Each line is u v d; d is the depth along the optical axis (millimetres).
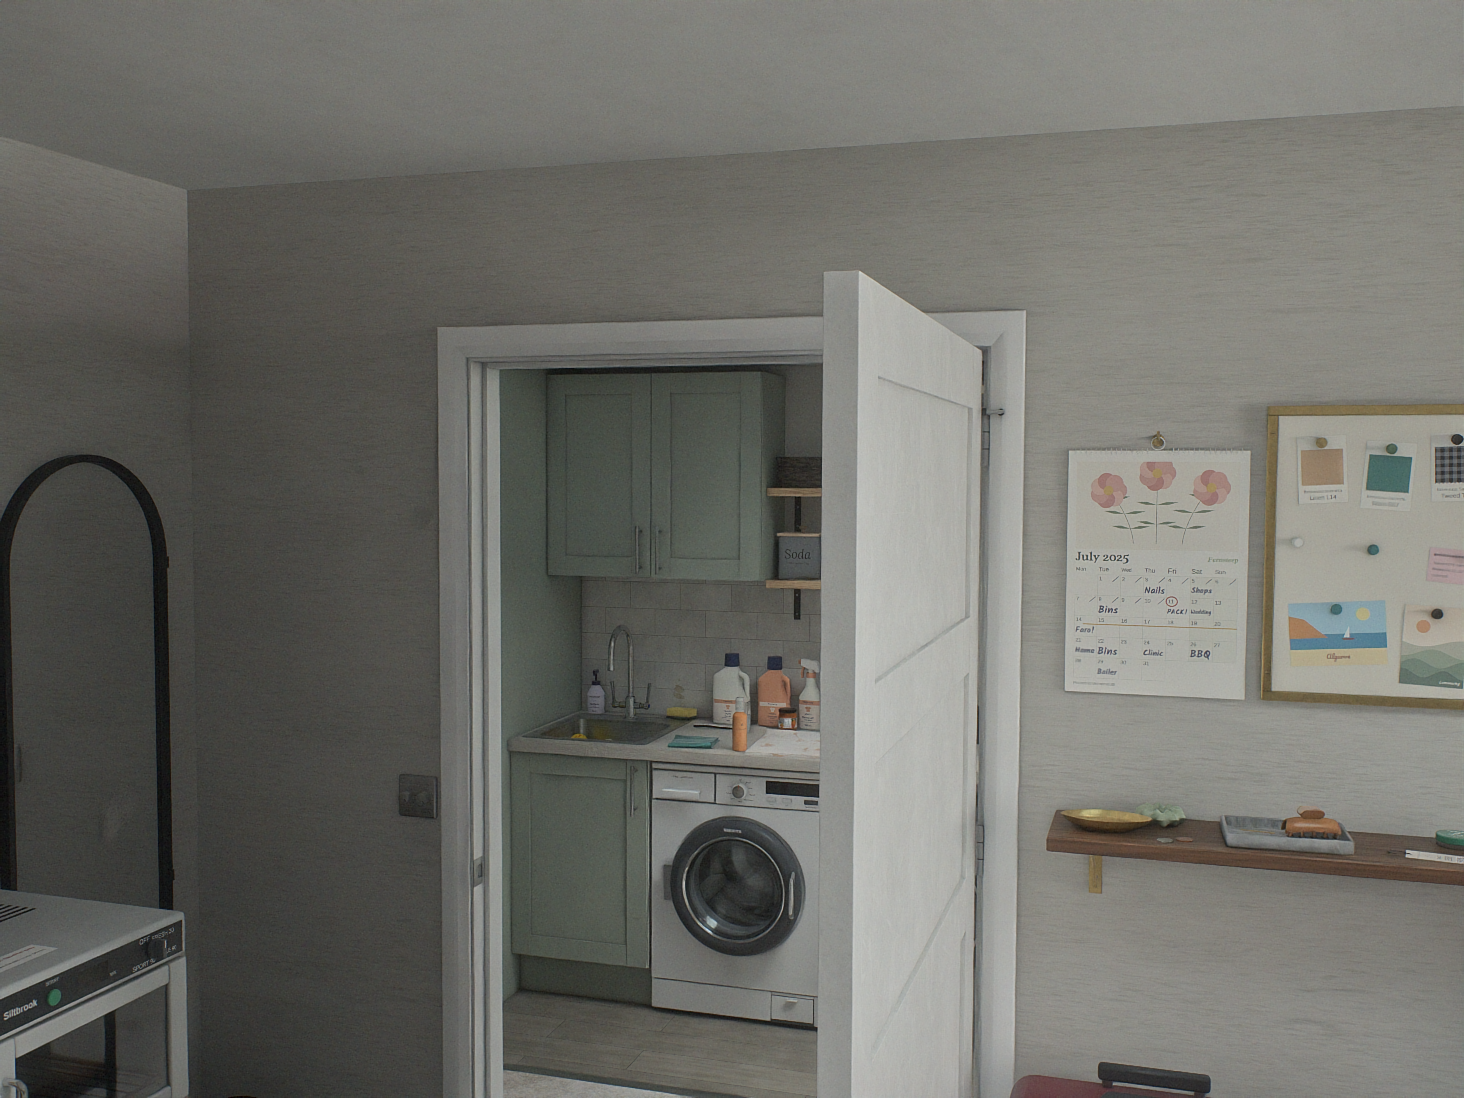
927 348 1903
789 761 4443
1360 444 2269
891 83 2102
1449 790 2268
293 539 2892
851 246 2514
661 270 2623
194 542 2965
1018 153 2419
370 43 1918
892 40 1893
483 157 2609
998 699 2459
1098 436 2403
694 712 5149
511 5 1759
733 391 4764
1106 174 2377
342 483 2851
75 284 2634
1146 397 2376
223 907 2990
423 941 2849
